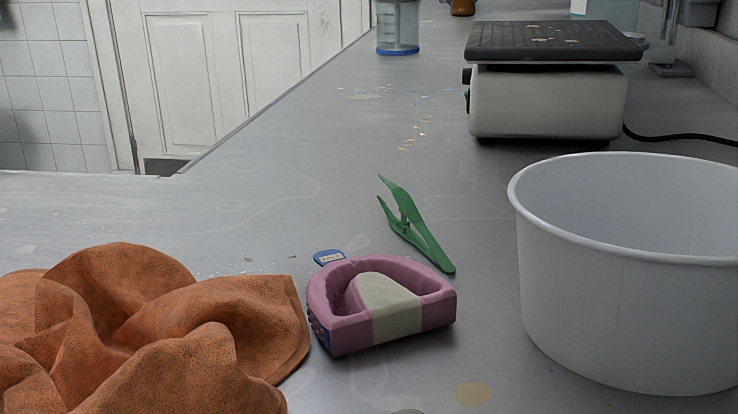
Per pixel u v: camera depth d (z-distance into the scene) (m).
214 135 2.755
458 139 0.721
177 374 0.282
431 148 0.693
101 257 0.365
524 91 0.662
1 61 2.787
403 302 0.358
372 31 1.574
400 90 0.960
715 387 0.315
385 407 0.313
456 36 1.456
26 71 2.783
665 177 0.402
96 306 0.369
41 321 0.344
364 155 0.677
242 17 2.547
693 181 0.394
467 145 0.700
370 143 0.717
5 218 0.546
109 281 0.363
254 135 0.759
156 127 2.783
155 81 2.709
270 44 2.559
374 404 0.315
